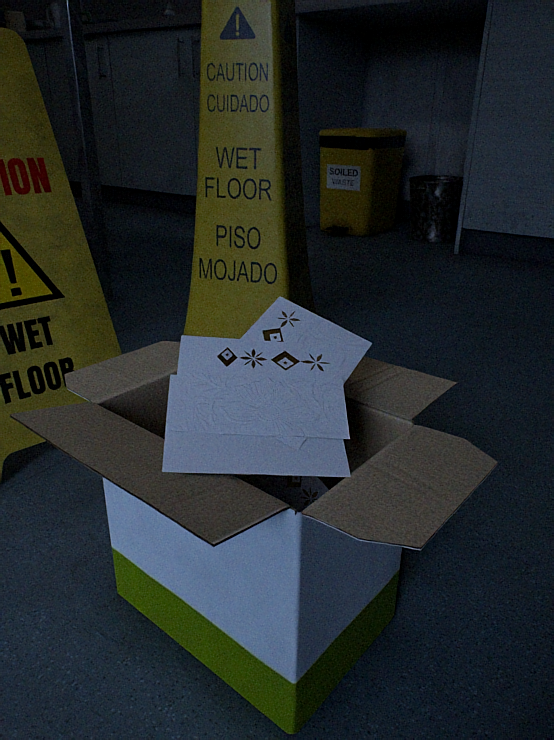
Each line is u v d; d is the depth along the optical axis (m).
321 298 1.730
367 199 2.512
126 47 2.963
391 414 0.561
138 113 3.059
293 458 0.468
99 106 3.216
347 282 1.894
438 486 0.446
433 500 0.429
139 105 3.037
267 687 0.518
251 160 0.996
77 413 0.531
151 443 0.492
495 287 1.853
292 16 0.993
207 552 0.516
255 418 0.486
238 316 1.089
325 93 2.639
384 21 2.515
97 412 0.542
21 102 0.848
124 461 0.448
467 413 1.077
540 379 1.217
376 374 0.628
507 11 1.930
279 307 0.578
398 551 0.597
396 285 1.866
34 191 0.865
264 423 0.484
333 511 0.419
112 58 3.044
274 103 0.957
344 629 0.542
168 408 0.487
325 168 2.574
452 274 1.997
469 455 0.486
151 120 3.020
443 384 0.600
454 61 2.602
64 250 0.898
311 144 2.648
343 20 2.494
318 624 0.497
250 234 1.038
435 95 2.695
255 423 0.483
